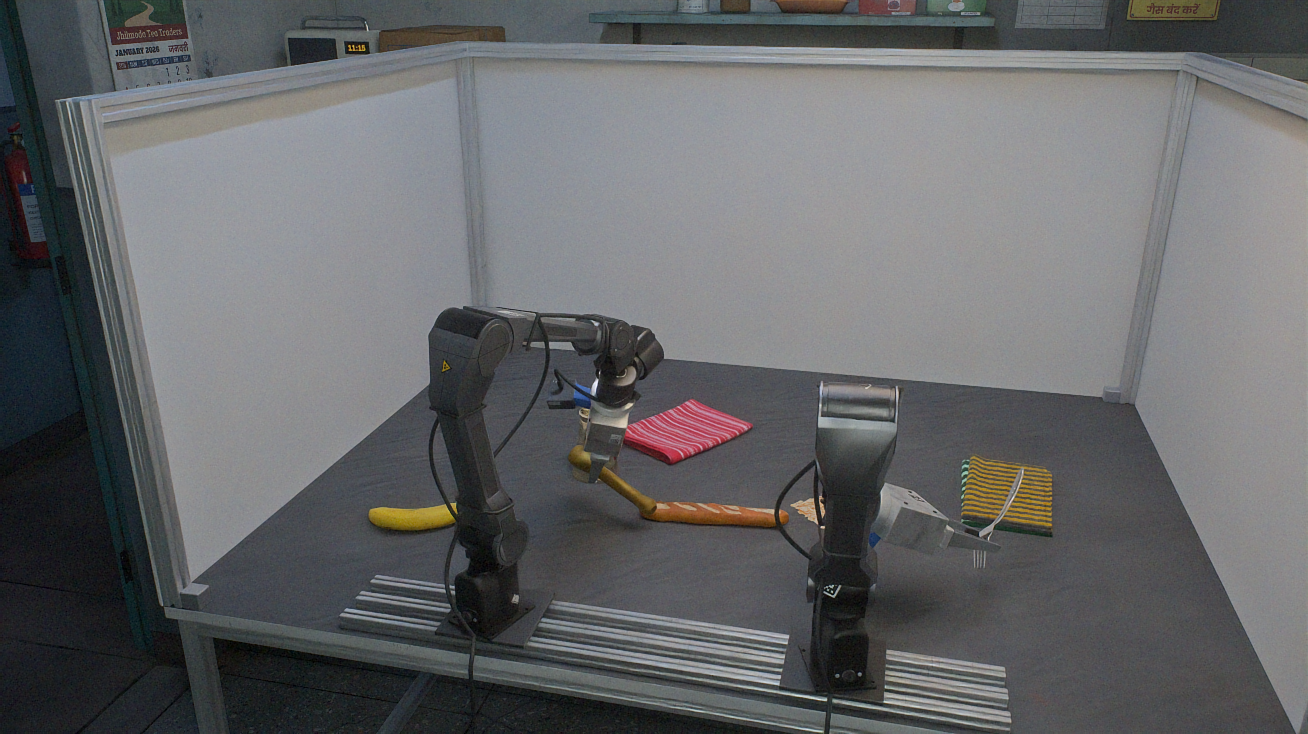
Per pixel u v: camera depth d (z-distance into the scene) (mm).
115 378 1353
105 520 3409
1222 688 1316
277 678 2650
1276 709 1280
